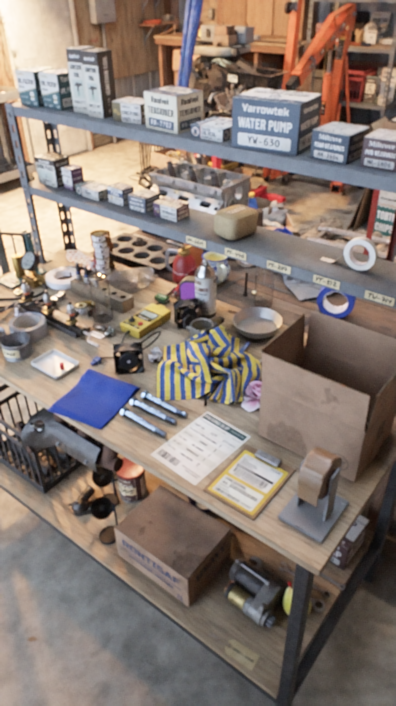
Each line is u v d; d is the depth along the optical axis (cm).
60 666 174.3
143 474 194.7
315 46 439.6
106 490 203.6
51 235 452.3
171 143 144.3
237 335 167.3
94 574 200.1
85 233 454.4
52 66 581.0
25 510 224.2
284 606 161.4
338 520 111.5
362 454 115.2
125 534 170.9
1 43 516.6
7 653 177.9
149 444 130.1
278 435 127.4
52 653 177.6
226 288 195.6
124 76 659.6
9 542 211.9
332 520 110.3
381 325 174.0
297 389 116.1
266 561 178.3
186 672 172.0
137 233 237.2
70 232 218.0
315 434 119.7
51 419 162.9
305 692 166.7
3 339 159.9
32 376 152.5
